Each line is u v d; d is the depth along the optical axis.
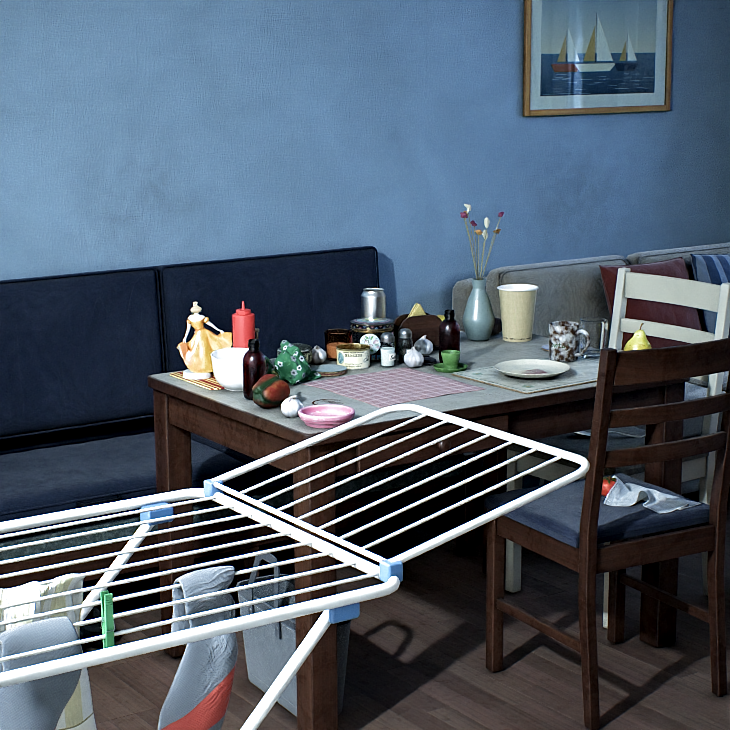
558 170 5.739
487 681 4.003
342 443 3.527
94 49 4.664
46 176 4.645
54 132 4.637
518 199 5.656
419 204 5.416
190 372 4.002
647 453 3.638
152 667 4.104
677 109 6.021
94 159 4.721
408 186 5.378
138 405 4.771
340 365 4.107
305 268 5.061
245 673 4.062
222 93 4.925
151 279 4.771
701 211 6.181
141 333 4.757
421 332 4.335
